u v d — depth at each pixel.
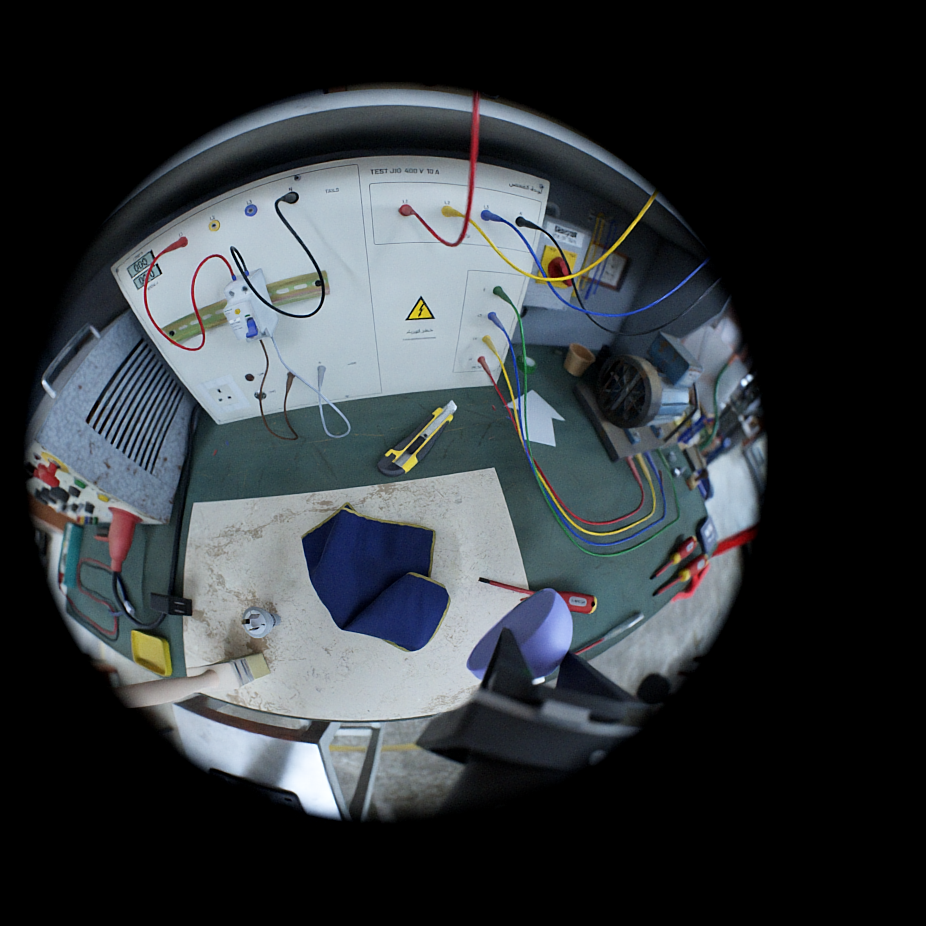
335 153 0.178
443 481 0.362
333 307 0.294
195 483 0.374
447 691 0.208
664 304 0.304
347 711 0.195
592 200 0.209
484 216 0.194
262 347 0.294
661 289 0.293
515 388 0.464
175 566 0.285
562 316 0.474
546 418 0.419
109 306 0.234
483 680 0.105
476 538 0.315
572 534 0.305
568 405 0.438
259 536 0.324
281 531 0.328
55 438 0.107
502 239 0.223
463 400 0.448
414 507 0.343
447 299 0.303
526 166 0.187
